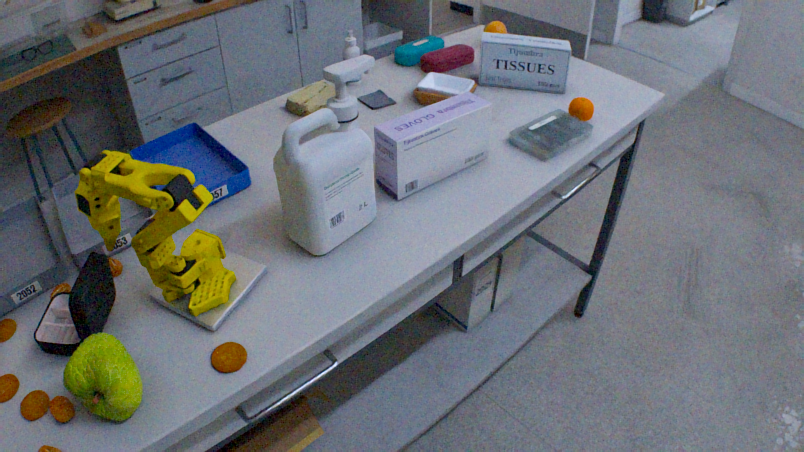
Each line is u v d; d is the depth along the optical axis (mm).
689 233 2120
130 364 546
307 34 2410
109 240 663
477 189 922
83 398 517
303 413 1103
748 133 2843
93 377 509
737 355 1583
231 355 641
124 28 1825
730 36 4408
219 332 678
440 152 902
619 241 2100
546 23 3735
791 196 2314
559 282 1634
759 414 1380
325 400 1188
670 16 4568
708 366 1564
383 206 889
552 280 1642
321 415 1281
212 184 942
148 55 1913
